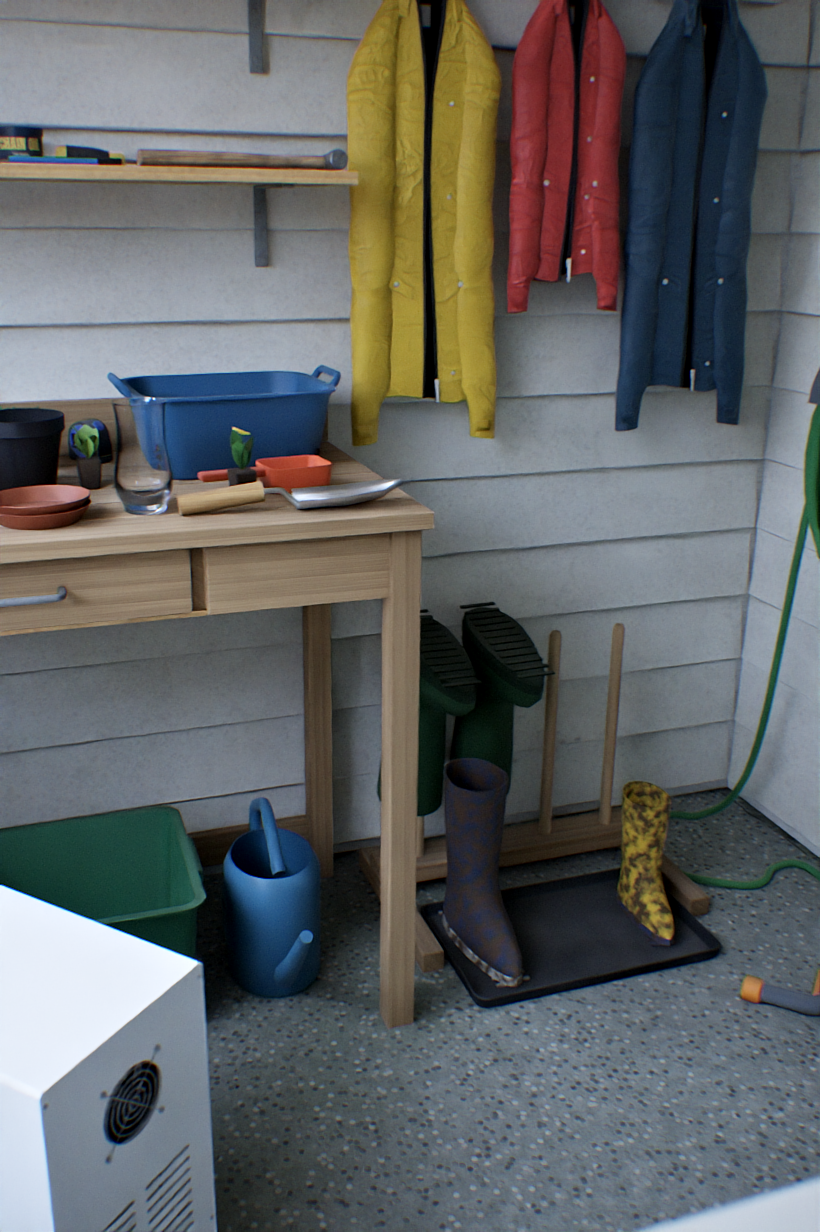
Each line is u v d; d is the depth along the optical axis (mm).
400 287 1987
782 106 2236
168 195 1918
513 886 2328
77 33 1811
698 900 2223
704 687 2615
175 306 1974
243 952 1979
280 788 2345
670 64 2017
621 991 2019
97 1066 1186
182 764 2249
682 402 2372
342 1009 1965
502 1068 1835
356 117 1880
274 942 1948
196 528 1533
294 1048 1873
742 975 2066
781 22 2181
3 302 1884
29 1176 1162
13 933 1359
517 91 1957
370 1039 1895
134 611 1564
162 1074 1288
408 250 1975
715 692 2628
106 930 1367
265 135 1950
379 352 2004
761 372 2399
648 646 2524
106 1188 1234
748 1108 1760
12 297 1887
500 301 2163
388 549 1659
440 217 1978
